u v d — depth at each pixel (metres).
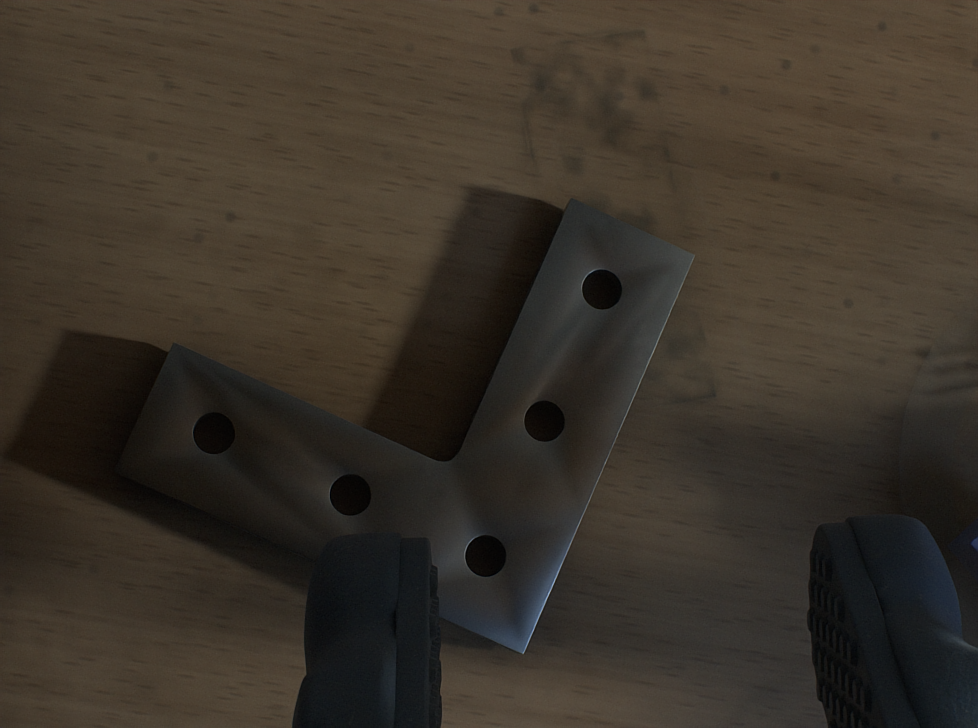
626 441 0.300
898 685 0.222
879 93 0.311
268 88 0.300
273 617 0.292
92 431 0.292
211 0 0.301
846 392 0.305
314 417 0.290
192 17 0.300
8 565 0.288
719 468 0.301
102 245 0.295
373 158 0.301
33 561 0.289
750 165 0.307
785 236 0.307
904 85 0.311
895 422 0.305
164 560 0.291
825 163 0.309
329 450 0.290
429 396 0.298
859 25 0.312
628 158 0.305
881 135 0.310
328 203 0.299
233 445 0.288
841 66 0.311
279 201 0.298
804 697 0.299
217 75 0.300
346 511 0.294
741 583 0.300
